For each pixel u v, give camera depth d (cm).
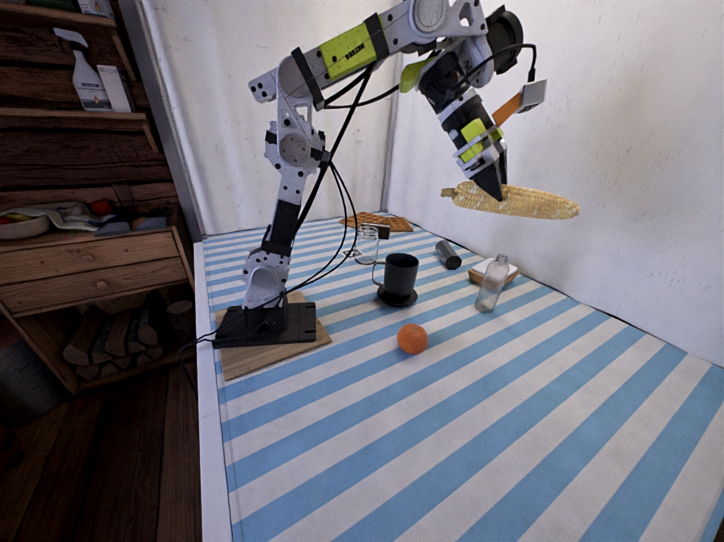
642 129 54.2
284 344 52.4
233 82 86.2
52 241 98.3
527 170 74.6
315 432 38.4
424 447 37.0
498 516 30.6
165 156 135.5
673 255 54.1
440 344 54.7
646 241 57.0
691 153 49.1
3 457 100.4
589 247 66.0
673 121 50.0
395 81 108.7
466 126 34.0
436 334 57.3
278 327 52.8
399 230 112.1
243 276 47.0
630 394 45.3
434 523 29.9
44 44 102.1
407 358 51.2
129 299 157.3
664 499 32.4
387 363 50.0
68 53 106.0
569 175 66.3
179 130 85.6
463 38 34.8
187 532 90.8
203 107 85.7
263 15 81.9
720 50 44.1
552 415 41.6
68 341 132.1
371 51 32.6
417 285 74.9
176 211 133.9
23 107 95.7
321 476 33.6
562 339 56.9
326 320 60.5
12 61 102.1
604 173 60.8
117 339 134.6
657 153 52.5
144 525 92.0
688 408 43.3
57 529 90.6
